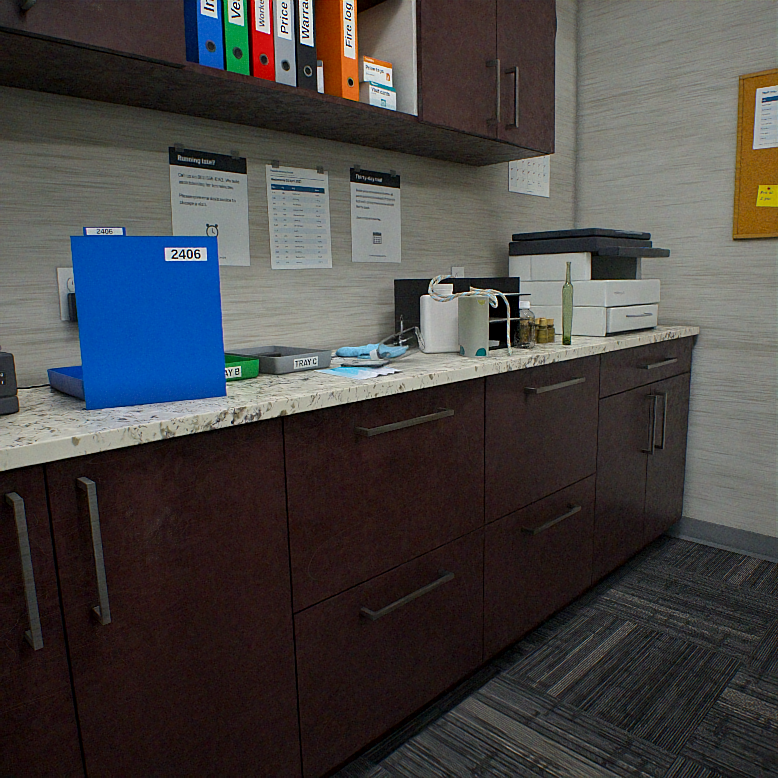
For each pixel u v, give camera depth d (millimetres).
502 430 1625
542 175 2621
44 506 859
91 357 1032
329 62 1513
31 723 871
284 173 1732
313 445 1188
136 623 972
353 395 1220
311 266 1830
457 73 1709
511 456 1667
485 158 2155
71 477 882
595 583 2283
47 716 886
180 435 974
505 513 1675
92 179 1379
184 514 1013
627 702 1644
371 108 1532
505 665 1827
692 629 1980
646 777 1385
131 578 959
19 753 862
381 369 1392
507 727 1567
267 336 1749
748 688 1677
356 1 1499
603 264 2492
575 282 2174
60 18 1010
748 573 2342
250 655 1133
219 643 1083
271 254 1730
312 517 1204
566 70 2683
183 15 1156
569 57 2691
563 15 2628
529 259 2298
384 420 1316
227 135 1600
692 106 2430
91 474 901
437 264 2217
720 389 2500
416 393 1378
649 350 2228
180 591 1021
